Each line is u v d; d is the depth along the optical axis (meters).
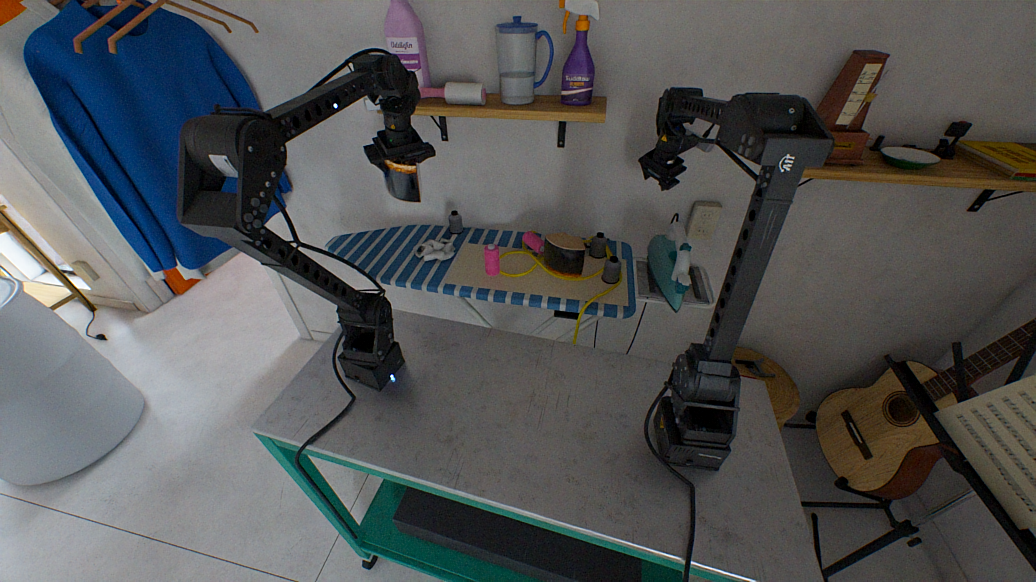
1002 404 0.687
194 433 1.679
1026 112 0.881
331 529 1.372
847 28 0.857
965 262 1.118
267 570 1.280
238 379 1.907
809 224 1.146
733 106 0.500
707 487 0.629
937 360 1.347
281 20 1.105
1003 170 0.820
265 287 2.488
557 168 1.206
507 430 0.716
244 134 0.400
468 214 1.386
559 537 1.063
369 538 1.158
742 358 1.388
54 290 2.248
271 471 1.541
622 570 1.001
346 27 1.080
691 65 0.962
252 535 1.362
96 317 2.290
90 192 0.953
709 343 0.580
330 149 1.340
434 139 1.233
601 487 0.632
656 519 0.593
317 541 1.343
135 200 0.960
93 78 0.851
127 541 1.355
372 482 1.499
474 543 1.056
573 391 0.781
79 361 1.480
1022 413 0.660
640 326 1.547
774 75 0.938
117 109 0.899
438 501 1.143
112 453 1.614
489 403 0.762
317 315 1.978
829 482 1.466
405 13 0.945
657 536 0.575
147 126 0.972
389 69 0.699
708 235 1.200
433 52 1.072
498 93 1.099
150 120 0.977
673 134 0.884
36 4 0.843
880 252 1.153
